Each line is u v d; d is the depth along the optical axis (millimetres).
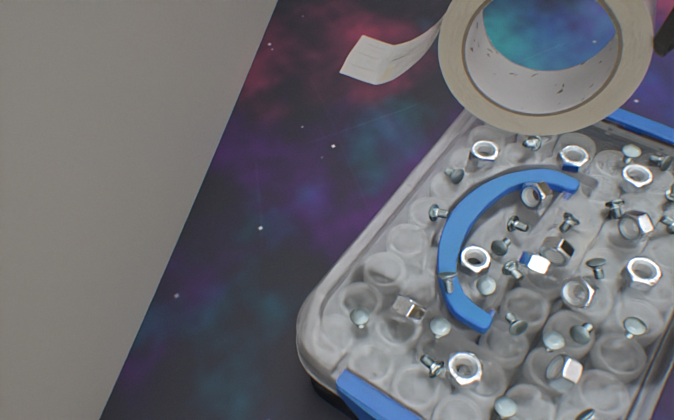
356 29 703
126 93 414
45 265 355
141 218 463
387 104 634
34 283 348
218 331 488
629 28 289
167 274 519
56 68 338
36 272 348
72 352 398
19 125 316
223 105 601
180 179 524
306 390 460
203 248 534
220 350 479
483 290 419
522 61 668
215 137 592
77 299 394
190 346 481
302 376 466
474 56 336
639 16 285
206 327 490
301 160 591
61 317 379
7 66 302
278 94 644
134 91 424
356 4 729
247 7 630
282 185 573
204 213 555
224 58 585
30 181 330
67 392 401
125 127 419
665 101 630
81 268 392
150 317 496
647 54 294
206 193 569
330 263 523
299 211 556
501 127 342
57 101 343
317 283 512
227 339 484
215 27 552
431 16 715
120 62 401
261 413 451
